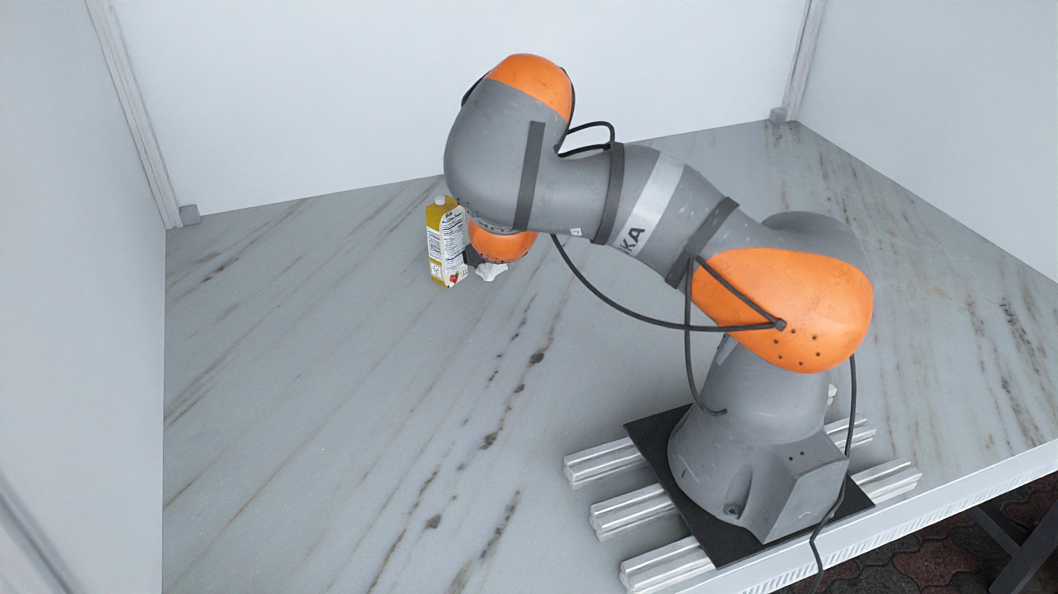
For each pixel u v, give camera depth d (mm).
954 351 1419
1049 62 1520
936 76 1782
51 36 1084
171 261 1613
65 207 959
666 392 1315
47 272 832
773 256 812
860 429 1199
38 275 801
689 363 879
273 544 1052
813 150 2120
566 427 1244
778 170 2015
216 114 1643
